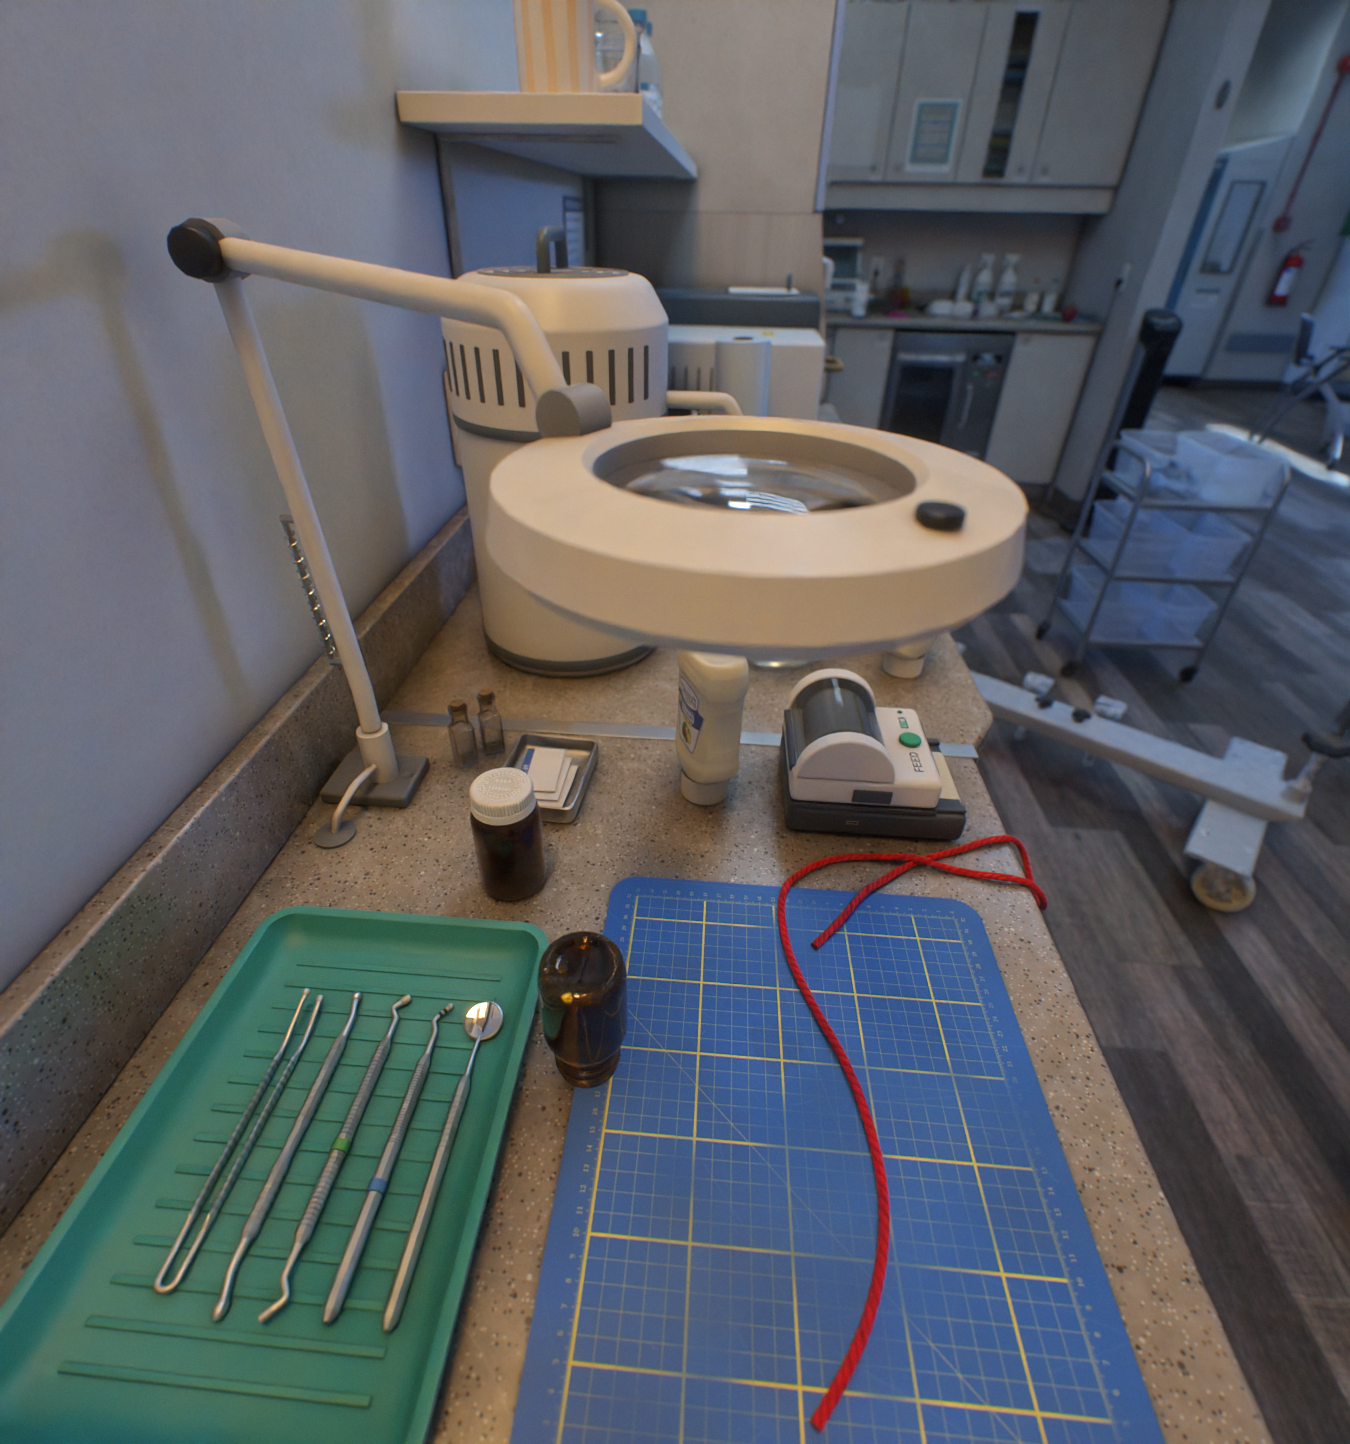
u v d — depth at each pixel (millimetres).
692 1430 306
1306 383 4935
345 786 630
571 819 610
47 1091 382
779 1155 397
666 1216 372
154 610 462
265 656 580
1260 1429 312
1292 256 6504
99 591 420
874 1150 395
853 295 4032
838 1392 313
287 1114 409
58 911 405
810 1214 374
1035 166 3632
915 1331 335
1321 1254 1153
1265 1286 1117
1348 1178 1246
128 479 436
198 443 492
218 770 522
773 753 699
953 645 883
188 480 485
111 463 423
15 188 357
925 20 3370
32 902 389
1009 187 3702
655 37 1630
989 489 268
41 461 379
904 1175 390
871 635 216
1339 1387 1021
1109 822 1979
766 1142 402
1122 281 3556
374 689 724
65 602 398
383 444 761
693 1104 419
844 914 528
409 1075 430
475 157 978
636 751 698
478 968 491
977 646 2788
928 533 228
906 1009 472
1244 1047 1442
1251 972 1588
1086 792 2082
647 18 1614
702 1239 364
